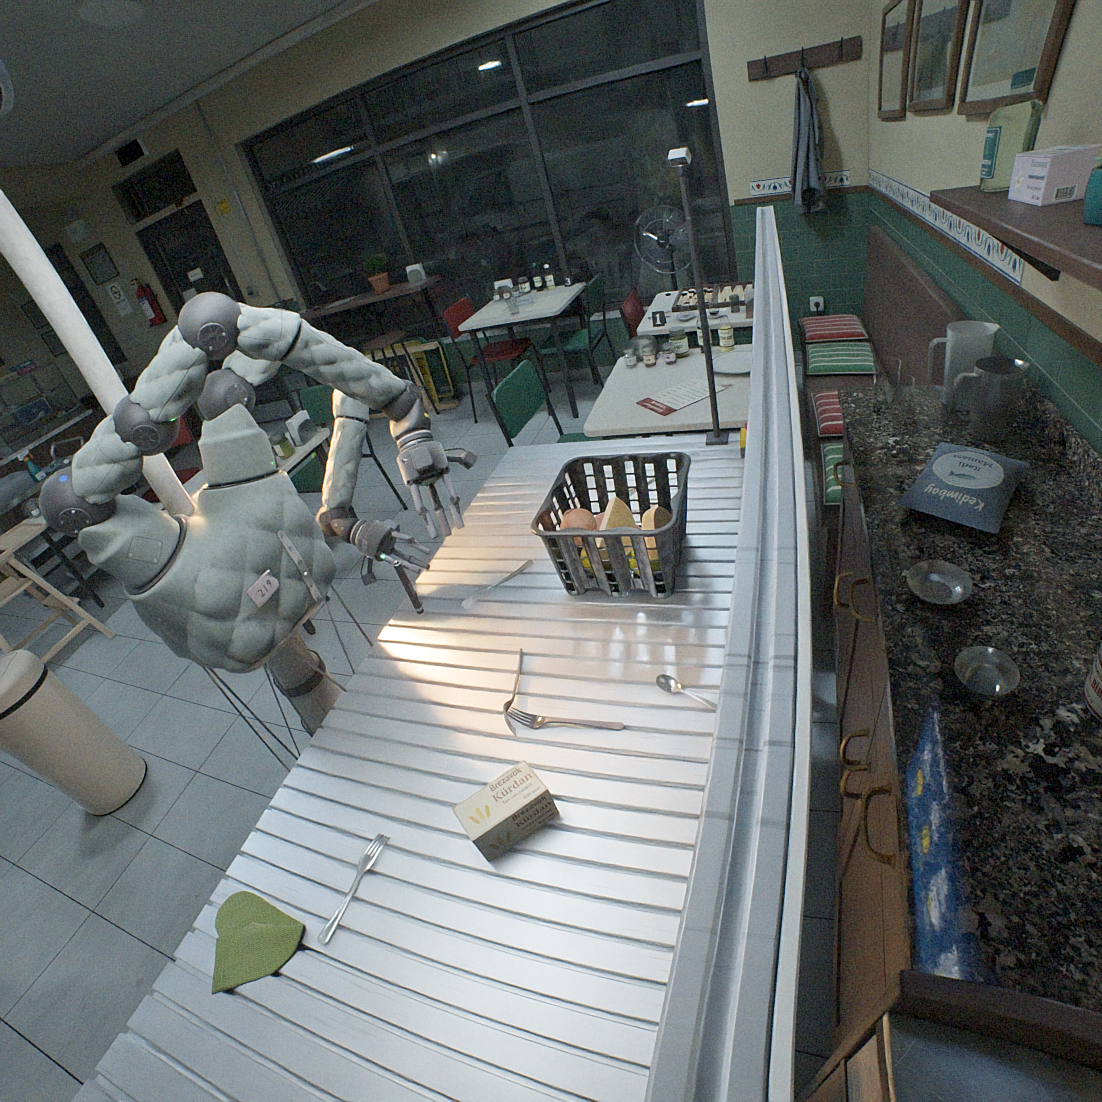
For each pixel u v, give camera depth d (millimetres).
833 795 1489
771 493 327
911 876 539
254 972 682
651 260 3402
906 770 636
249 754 2122
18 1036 1396
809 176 2919
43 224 4873
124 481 810
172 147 4013
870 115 2688
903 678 740
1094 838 511
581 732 916
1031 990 435
